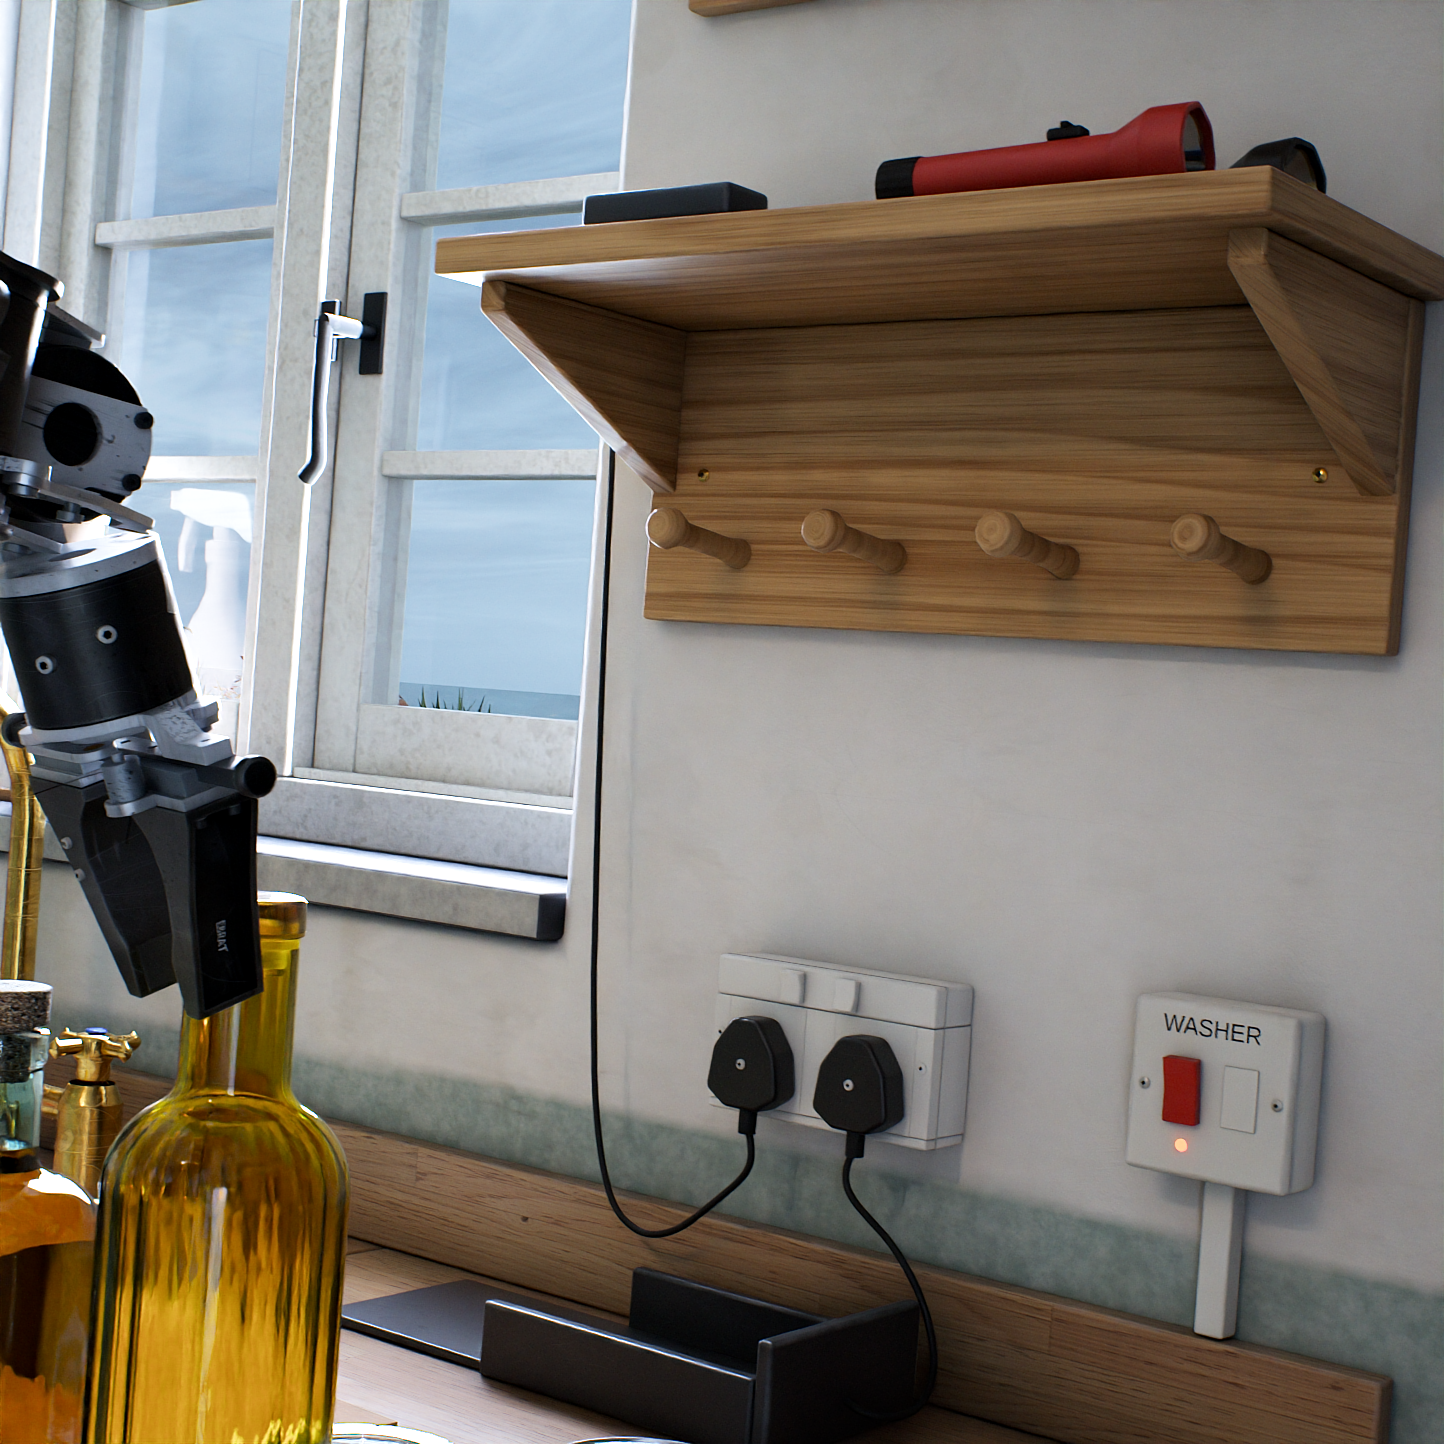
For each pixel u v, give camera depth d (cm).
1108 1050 121.2
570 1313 135.5
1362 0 114.8
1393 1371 111.3
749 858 135.9
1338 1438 110.8
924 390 127.4
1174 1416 116.1
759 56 137.6
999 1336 122.3
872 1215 129.7
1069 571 121.0
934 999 123.3
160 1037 167.5
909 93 131.0
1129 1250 120.0
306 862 156.7
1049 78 125.5
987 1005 125.7
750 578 134.2
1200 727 118.7
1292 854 115.4
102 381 74.6
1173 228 100.1
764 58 137.4
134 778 74.9
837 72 134.1
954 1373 123.9
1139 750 120.7
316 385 168.1
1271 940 115.9
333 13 172.9
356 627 172.4
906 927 129.1
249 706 179.4
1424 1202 110.7
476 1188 145.5
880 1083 122.7
